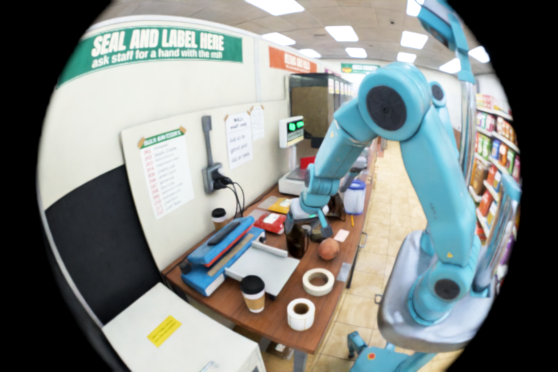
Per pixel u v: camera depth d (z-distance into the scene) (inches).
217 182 33.78
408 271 19.89
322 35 179.09
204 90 31.81
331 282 24.27
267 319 20.86
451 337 9.80
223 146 37.33
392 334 14.27
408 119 8.38
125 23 14.85
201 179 33.70
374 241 87.50
